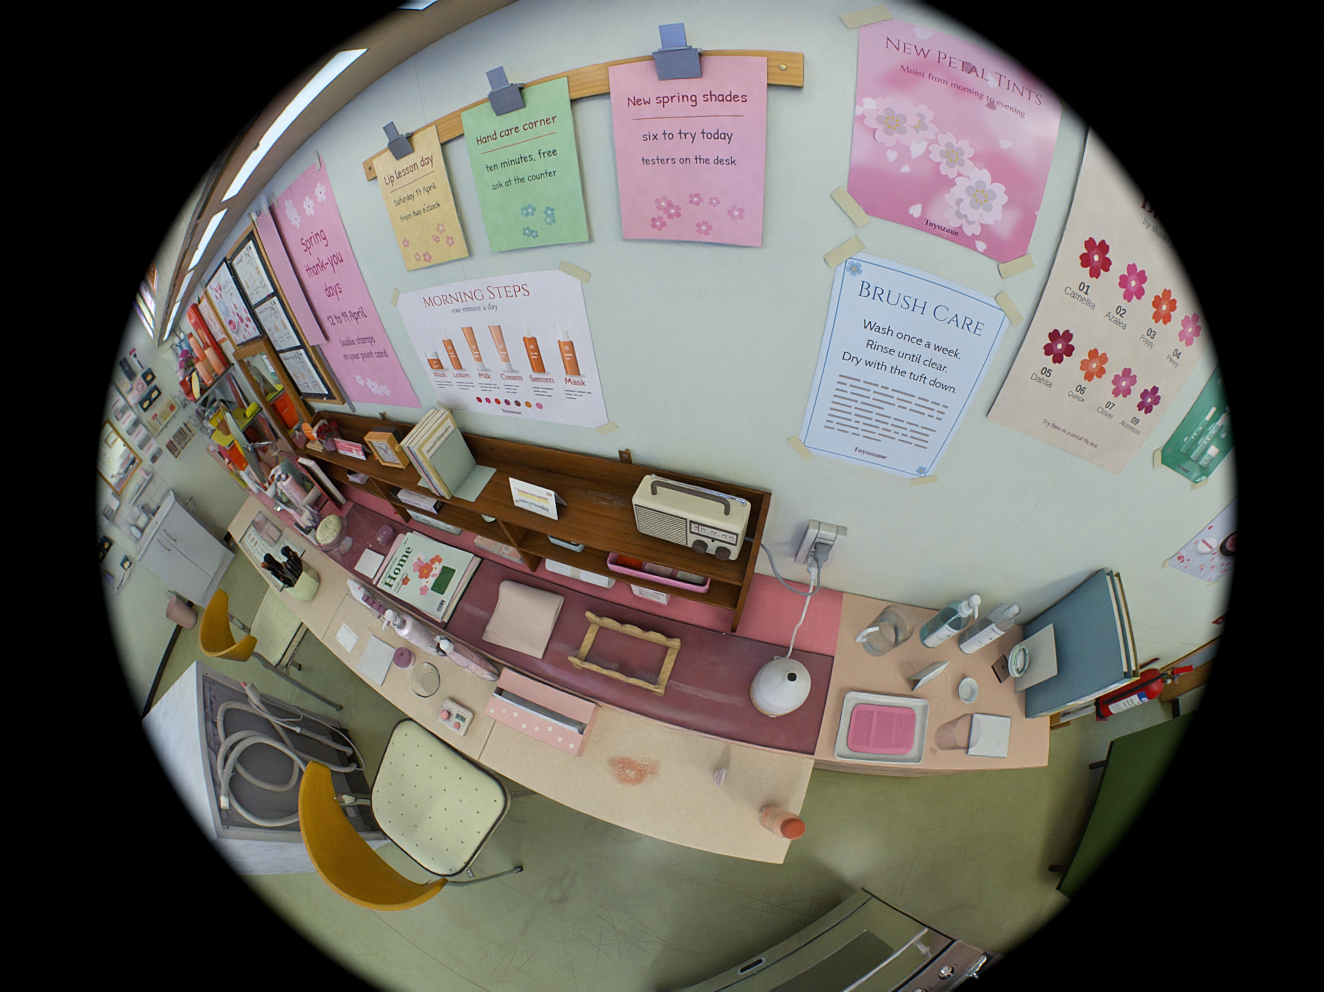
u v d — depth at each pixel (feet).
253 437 4.543
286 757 2.293
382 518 3.252
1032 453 1.235
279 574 2.340
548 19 0.490
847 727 2.009
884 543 2.082
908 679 2.146
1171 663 1.647
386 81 0.616
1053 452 1.168
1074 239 0.537
